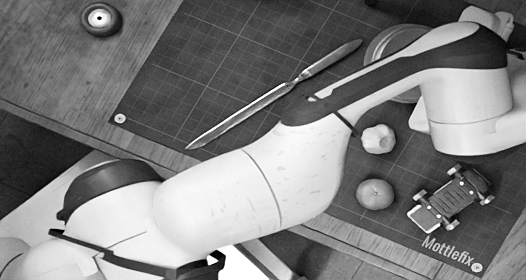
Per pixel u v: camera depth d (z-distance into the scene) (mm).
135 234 1105
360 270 2468
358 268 2468
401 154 1549
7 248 1360
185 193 1054
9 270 1282
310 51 1543
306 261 2467
